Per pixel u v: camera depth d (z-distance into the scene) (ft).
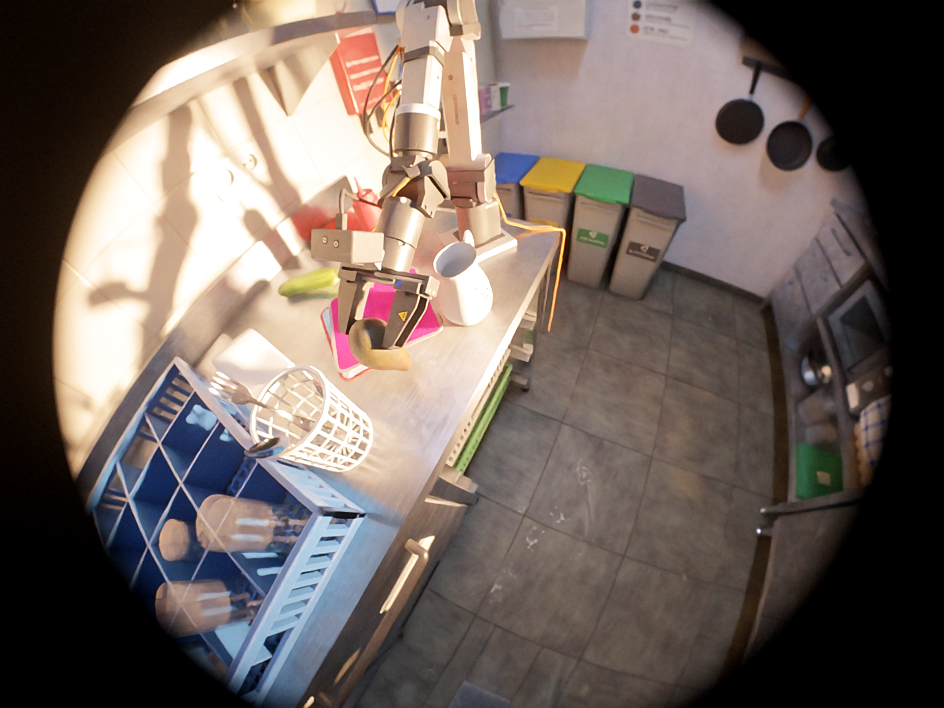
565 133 4.319
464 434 2.754
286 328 1.746
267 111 1.512
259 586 0.679
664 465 3.462
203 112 1.134
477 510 3.502
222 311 1.799
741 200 3.548
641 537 3.005
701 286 5.172
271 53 0.906
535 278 1.716
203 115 1.142
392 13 1.806
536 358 4.692
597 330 4.858
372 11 1.046
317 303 1.839
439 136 2.772
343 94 1.945
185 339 1.573
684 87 2.756
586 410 4.090
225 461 1.117
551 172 4.307
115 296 1.071
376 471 1.173
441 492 1.721
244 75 1.159
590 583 2.803
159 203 1.153
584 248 4.752
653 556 2.838
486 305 1.439
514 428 4.082
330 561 0.899
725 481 3.145
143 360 1.338
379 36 1.912
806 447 2.479
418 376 1.422
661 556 2.815
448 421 1.272
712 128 2.991
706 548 2.724
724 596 2.302
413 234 1.072
